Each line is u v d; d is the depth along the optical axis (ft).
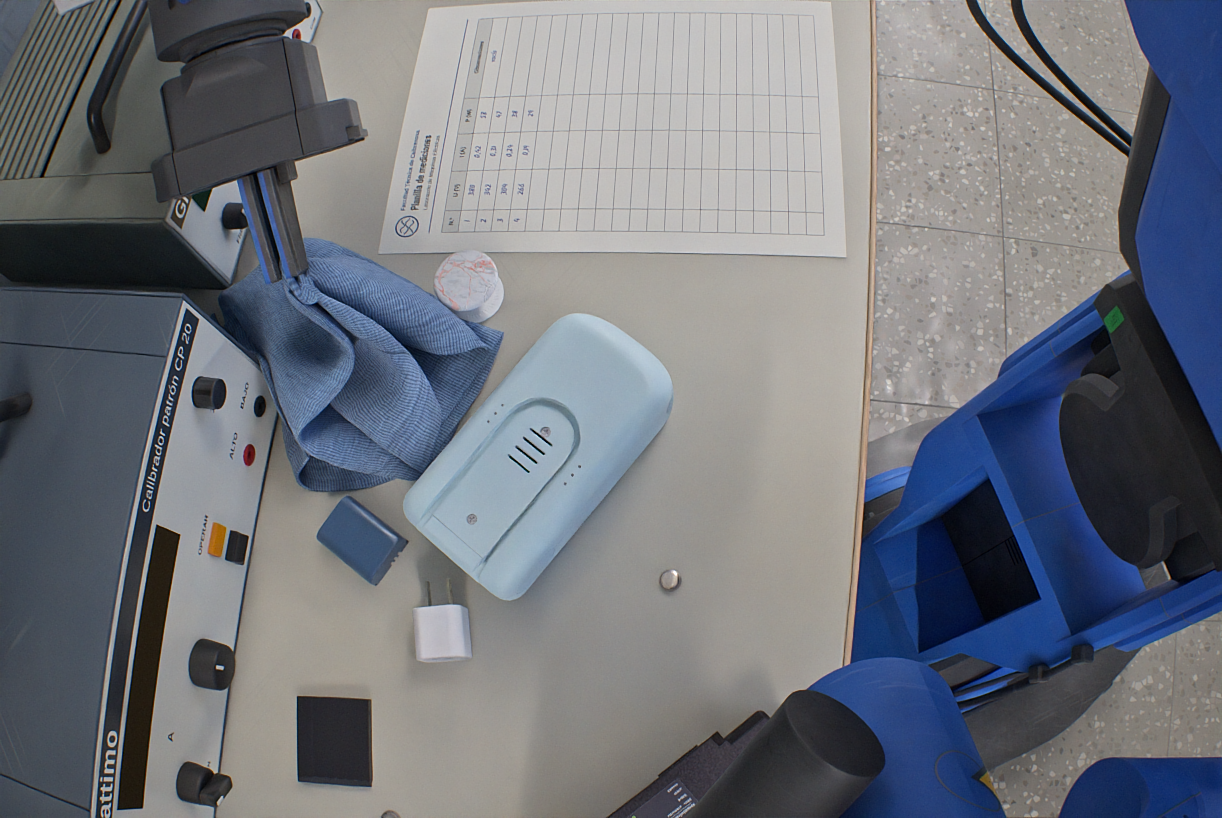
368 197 2.103
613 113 2.116
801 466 1.845
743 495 1.837
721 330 1.941
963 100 5.266
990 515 1.994
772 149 2.057
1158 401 1.199
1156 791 0.889
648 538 1.826
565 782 1.698
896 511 2.045
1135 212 0.973
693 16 2.188
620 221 2.030
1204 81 0.648
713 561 1.804
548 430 1.785
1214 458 1.132
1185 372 0.934
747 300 1.956
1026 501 1.707
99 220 1.742
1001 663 1.790
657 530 1.829
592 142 2.096
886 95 5.306
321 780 1.705
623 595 1.797
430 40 2.229
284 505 1.899
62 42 1.930
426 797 1.704
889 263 4.983
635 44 2.173
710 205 2.026
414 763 1.725
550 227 2.038
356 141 1.667
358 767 1.709
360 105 2.188
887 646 2.263
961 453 1.793
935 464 1.871
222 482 1.709
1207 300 0.836
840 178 2.024
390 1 2.287
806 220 1.999
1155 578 3.838
